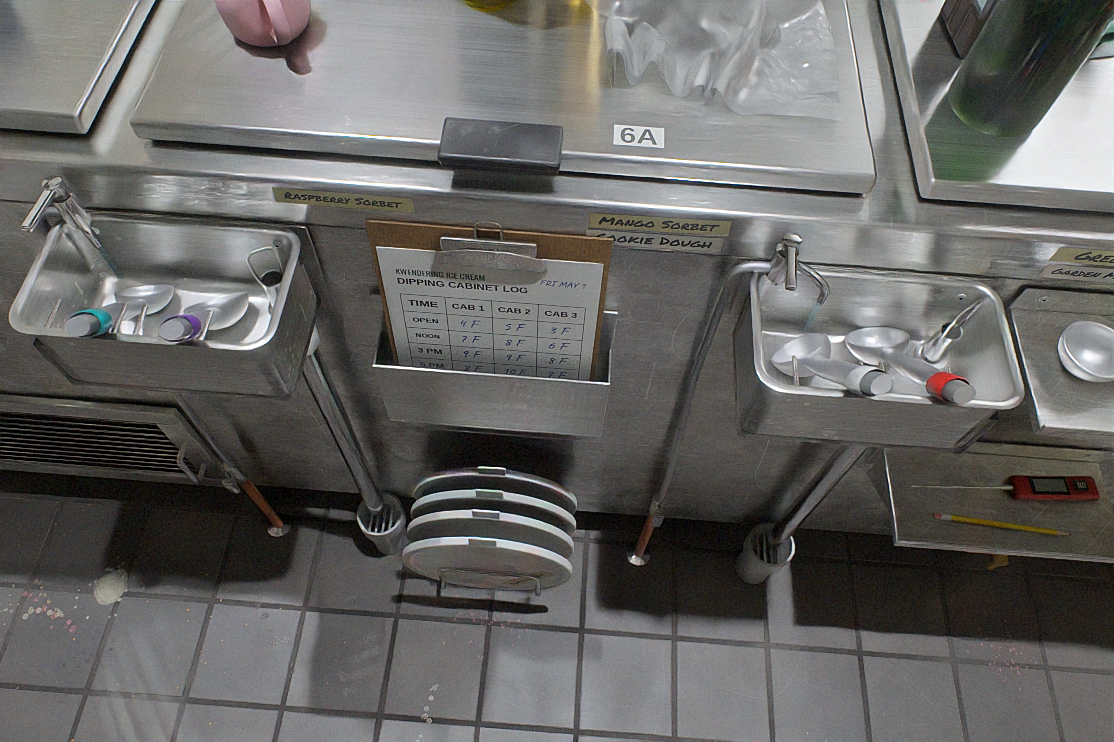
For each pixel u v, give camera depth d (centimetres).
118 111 73.2
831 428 74.3
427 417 96.8
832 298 76.8
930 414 70.7
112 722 126.9
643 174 70.1
